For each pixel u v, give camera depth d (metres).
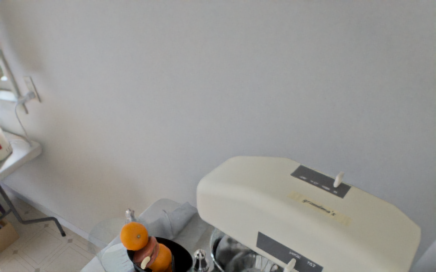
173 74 0.682
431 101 0.404
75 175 1.418
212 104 0.683
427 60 0.375
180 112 0.760
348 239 0.351
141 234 0.582
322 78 0.488
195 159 0.855
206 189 0.486
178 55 0.634
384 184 0.551
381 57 0.407
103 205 1.457
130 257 0.597
